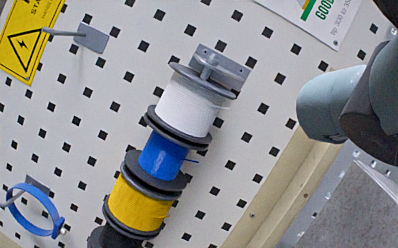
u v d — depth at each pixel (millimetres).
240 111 374
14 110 378
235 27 350
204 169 393
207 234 416
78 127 382
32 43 354
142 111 376
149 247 424
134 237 322
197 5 345
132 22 350
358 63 357
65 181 401
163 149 311
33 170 399
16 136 387
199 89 288
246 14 346
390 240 179
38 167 397
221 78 363
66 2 343
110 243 339
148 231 330
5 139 389
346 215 248
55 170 398
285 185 395
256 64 360
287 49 355
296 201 335
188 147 298
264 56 358
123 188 319
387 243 181
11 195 363
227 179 396
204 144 323
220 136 382
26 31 350
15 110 378
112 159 392
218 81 366
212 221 411
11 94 373
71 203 410
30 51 357
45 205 346
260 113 374
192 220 411
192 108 293
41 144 389
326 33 348
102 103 374
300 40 352
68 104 375
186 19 349
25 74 364
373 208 217
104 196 405
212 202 404
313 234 281
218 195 401
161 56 360
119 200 321
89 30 350
